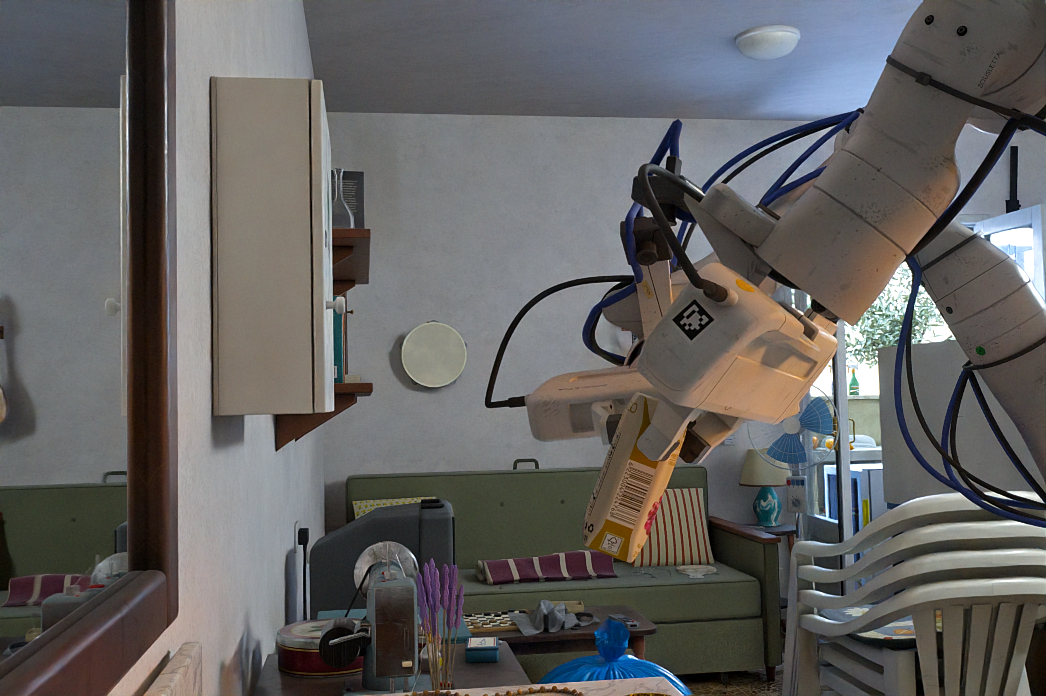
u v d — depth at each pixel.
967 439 3.740
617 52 4.479
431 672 1.230
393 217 5.304
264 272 1.430
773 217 1.034
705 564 4.972
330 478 5.187
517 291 5.377
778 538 4.558
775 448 4.780
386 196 5.305
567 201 5.441
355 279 3.083
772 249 0.624
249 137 1.437
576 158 5.461
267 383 1.422
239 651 1.673
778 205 1.044
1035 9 0.560
